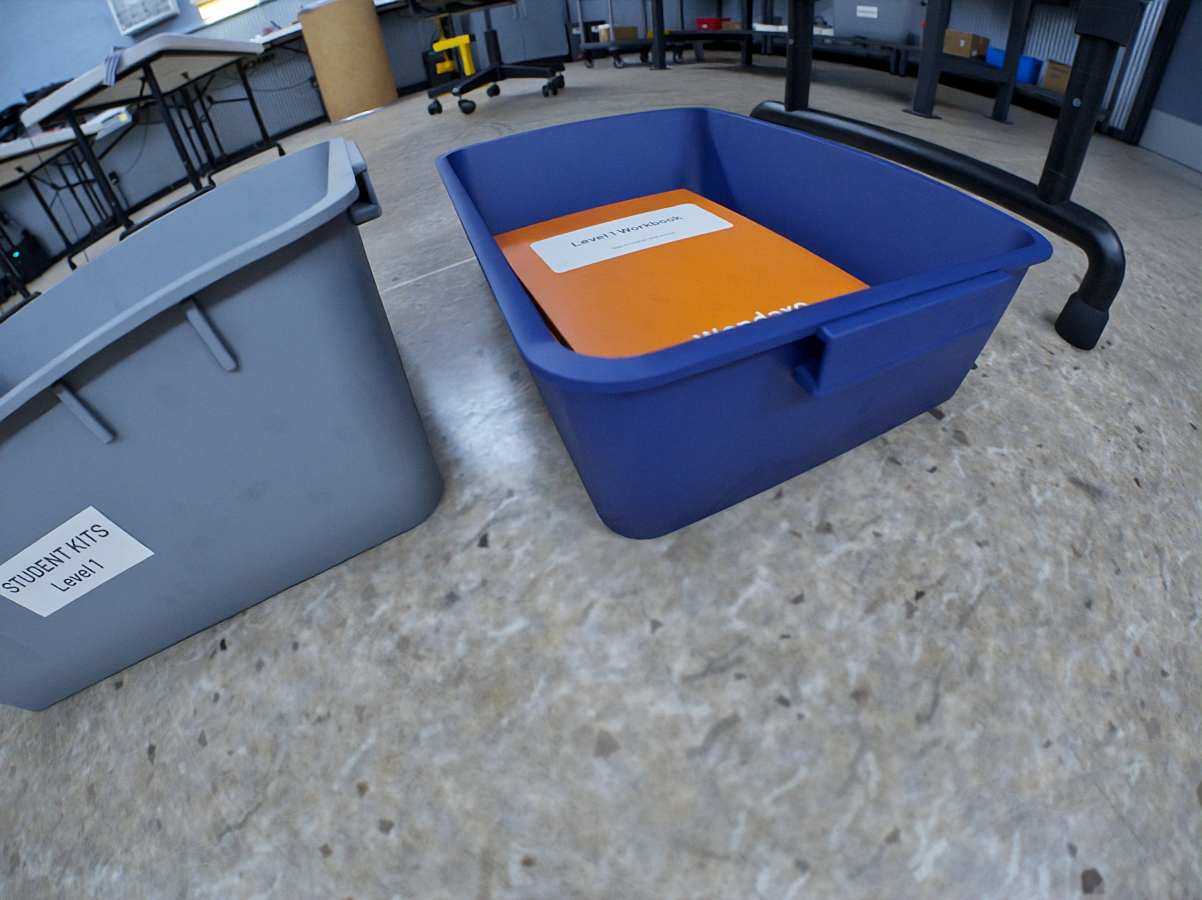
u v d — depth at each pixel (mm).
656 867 131
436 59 3181
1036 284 372
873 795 136
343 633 203
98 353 98
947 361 219
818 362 157
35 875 94
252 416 148
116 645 166
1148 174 969
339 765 159
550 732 169
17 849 99
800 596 198
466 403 310
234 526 172
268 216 298
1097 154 1064
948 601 184
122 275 250
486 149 389
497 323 375
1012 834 111
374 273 488
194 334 117
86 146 845
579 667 187
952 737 144
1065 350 297
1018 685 150
